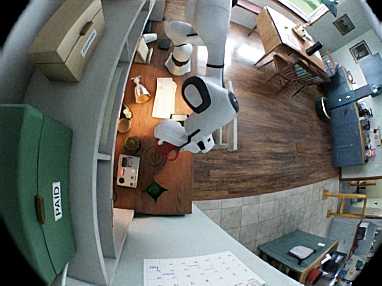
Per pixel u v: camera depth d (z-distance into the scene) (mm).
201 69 1948
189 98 418
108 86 252
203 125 440
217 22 326
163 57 978
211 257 386
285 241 1693
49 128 134
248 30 2517
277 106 2268
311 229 2110
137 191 773
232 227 1657
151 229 600
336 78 2550
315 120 2633
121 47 272
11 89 124
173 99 931
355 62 2149
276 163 2040
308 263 976
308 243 1430
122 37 269
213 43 407
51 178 136
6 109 72
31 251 54
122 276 240
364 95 1524
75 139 209
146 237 510
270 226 1823
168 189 828
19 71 136
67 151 187
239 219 1705
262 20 1891
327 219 2347
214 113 407
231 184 1762
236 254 407
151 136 857
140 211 753
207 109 417
